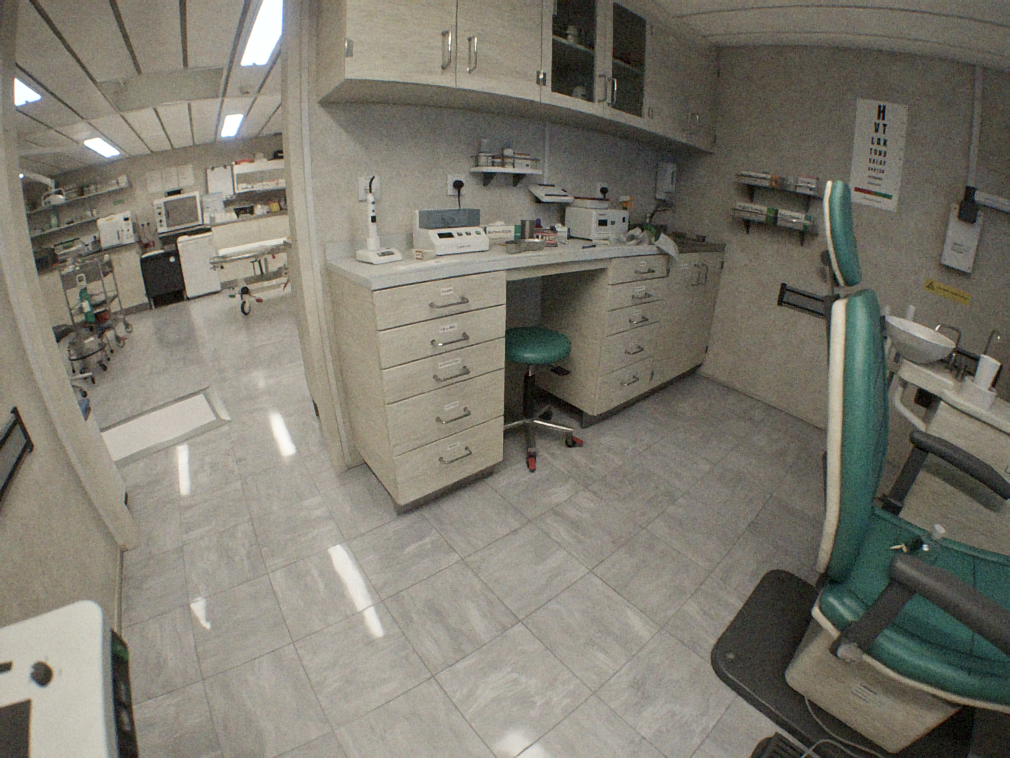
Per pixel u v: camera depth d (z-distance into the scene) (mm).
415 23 924
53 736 180
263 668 914
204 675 852
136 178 4005
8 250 652
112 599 941
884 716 578
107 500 1088
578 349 1938
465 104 1341
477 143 1538
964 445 724
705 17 1446
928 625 523
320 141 1179
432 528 1461
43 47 790
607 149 1980
